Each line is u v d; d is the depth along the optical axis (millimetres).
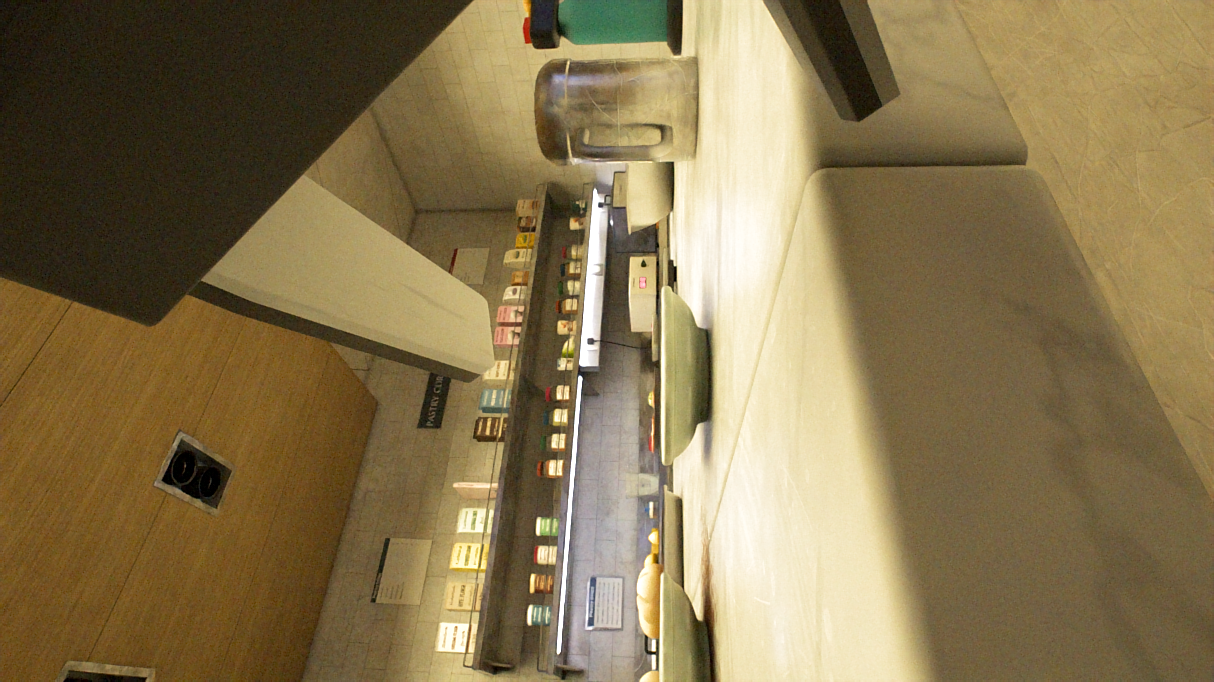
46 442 1577
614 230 3463
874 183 104
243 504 2323
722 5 248
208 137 61
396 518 3086
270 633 2486
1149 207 148
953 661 65
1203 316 131
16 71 53
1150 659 64
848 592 84
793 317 119
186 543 2040
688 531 513
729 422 224
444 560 2954
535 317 3596
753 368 173
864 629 77
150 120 58
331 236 112
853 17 81
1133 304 133
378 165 3705
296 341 2672
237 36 54
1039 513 72
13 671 1515
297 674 2673
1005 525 72
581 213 3803
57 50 52
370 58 58
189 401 2053
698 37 395
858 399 83
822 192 105
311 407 2797
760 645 154
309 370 2774
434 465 3233
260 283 94
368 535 3047
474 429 3118
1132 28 188
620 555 2913
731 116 218
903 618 68
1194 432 117
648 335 3569
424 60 3321
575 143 394
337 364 3022
